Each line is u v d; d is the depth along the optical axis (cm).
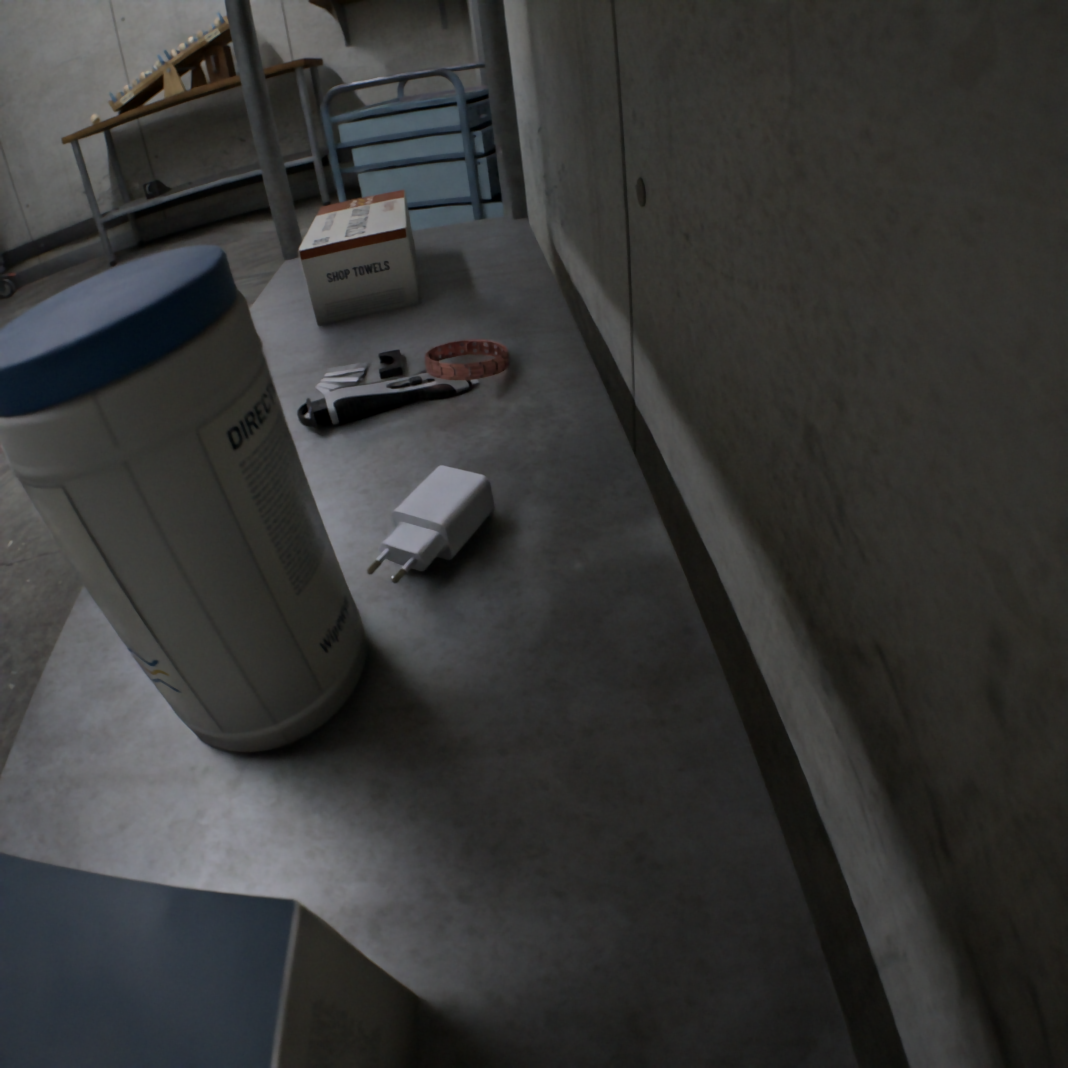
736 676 40.3
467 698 30.5
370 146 168.6
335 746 28.9
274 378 60.8
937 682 18.1
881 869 22.1
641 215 44.6
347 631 29.9
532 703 29.9
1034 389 12.4
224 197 307.0
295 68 236.3
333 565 29.0
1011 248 12.0
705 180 30.7
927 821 18.8
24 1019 10.1
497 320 64.9
